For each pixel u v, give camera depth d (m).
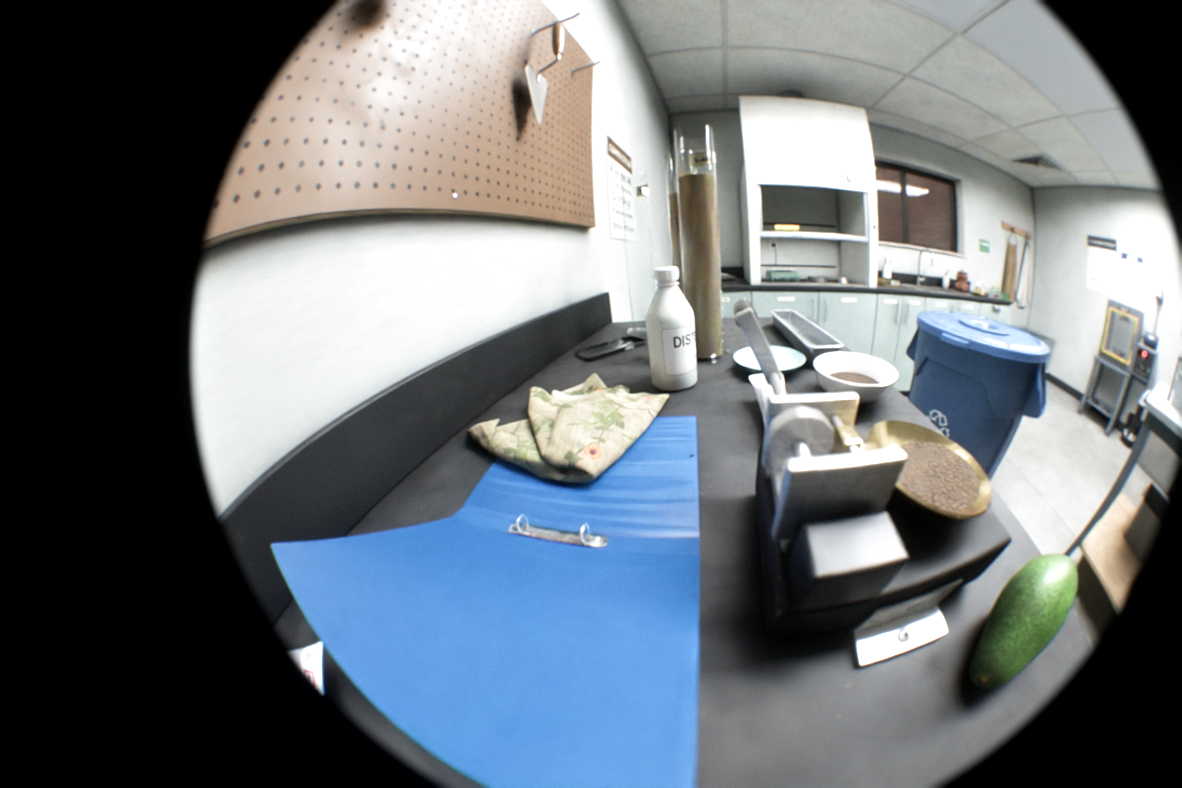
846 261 1.980
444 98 0.175
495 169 0.326
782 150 1.427
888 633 0.077
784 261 2.181
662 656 0.061
